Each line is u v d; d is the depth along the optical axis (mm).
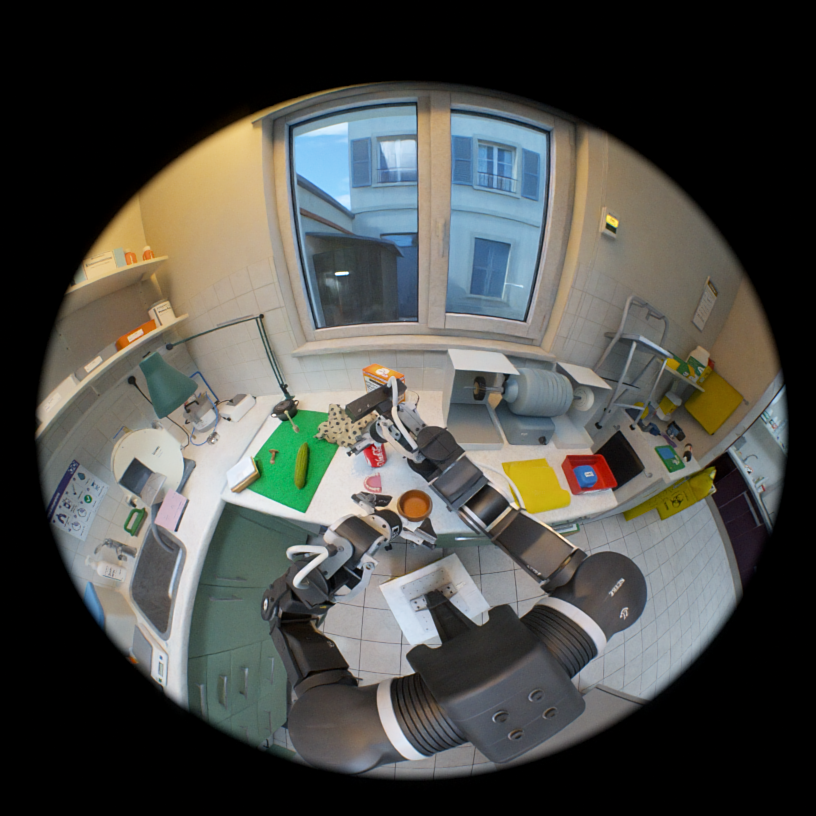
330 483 521
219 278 372
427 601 449
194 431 681
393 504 480
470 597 568
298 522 859
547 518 423
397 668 520
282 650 97
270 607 152
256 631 371
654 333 410
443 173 206
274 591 172
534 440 586
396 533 259
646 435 624
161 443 352
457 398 740
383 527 242
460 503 277
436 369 753
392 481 529
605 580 97
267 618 140
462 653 94
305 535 1019
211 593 286
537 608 121
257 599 478
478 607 532
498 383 786
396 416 263
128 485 203
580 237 264
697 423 464
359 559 175
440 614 286
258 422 715
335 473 545
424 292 570
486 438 617
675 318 299
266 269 399
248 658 235
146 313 261
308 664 81
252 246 319
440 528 432
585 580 109
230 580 370
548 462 556
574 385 634
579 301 430
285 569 745
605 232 200
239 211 192
